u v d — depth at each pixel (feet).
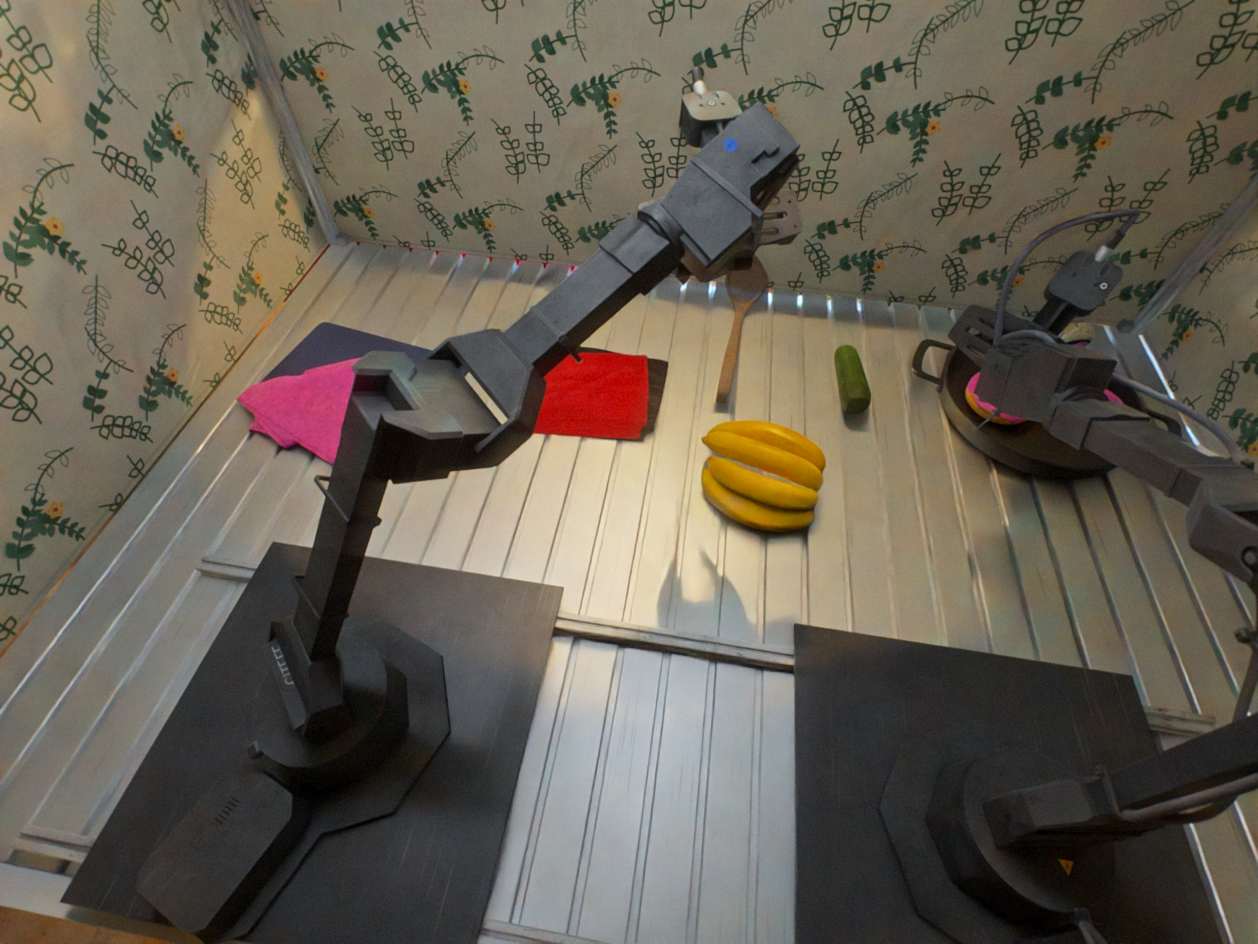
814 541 2.711
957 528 2.766
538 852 1.985
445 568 2.504
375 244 4.026
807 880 1.880
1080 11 2.543
